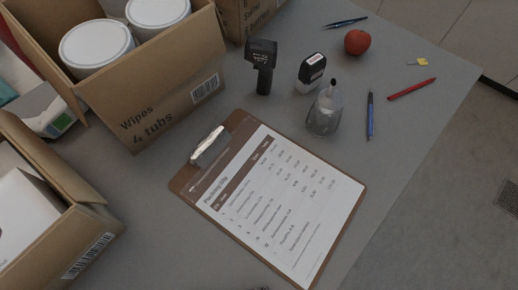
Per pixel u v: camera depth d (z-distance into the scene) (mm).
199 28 449
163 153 560
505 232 1369
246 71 662
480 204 1435
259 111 609
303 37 716
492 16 1480
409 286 1258
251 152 558
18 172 395
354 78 653
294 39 713
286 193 518
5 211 369
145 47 403
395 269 1290
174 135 580
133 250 474
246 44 534
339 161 553
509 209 1421
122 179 534
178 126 590
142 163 550
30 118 555
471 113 1699
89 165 548
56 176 372
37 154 394
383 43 707
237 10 607
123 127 481
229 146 564
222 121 596
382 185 530
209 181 529
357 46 643
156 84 446
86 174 539
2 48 847
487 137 1620
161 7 456
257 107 614
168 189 525
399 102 621
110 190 524
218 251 474
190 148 566
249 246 474
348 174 537
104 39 421
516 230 1374
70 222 349
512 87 1642
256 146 564
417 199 1446
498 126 1656
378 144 571
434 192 1464
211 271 459
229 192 519
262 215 499
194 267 462
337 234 484
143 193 521
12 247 348
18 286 331
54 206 373
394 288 1254
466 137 1620
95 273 458
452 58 683
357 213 505
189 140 574
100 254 466
